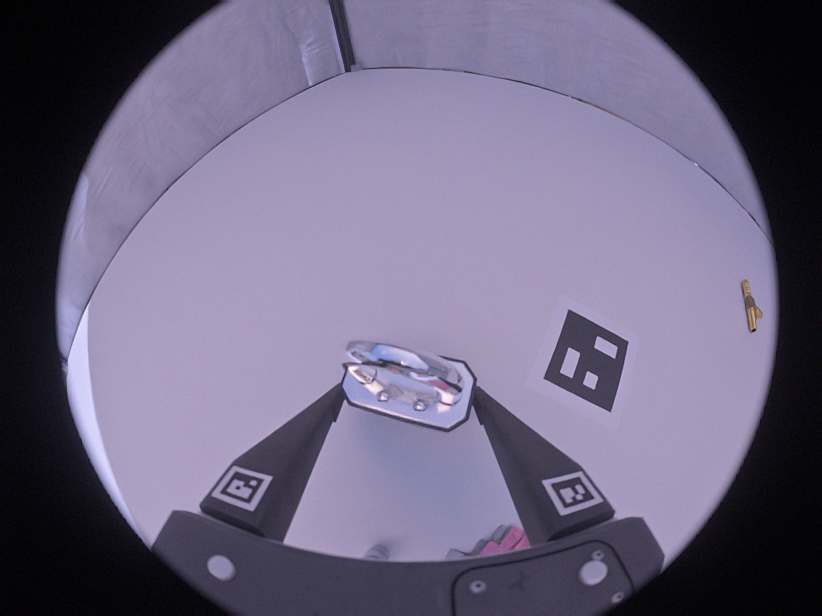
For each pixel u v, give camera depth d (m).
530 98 0.401
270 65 0.441
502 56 0.430
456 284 0.199
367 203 0.254
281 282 0.217
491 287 0.195
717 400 0.118
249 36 0.323
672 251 0.198
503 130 0.319
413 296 0.197
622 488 0.112
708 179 0.282
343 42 0.533
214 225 0.280
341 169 0.294
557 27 0.289
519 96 0.405
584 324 0.173
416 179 0.267
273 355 0.184
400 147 0.307
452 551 0.111
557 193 0.244
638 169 0.272
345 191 0.269
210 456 0.145
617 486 0.114
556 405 0.150
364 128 0.352
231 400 0.168
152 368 0.185
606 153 0.290
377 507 0.130
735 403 0.108
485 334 0.178
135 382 0.178
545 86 0.446
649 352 0.155
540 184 0.252
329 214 0.253
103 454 0.124
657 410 0.133
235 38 0.298
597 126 0.341
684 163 0.301
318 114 0.425
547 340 0.171
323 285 0.210
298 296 0.207
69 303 0.219
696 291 0.172
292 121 0.430
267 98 0.509
